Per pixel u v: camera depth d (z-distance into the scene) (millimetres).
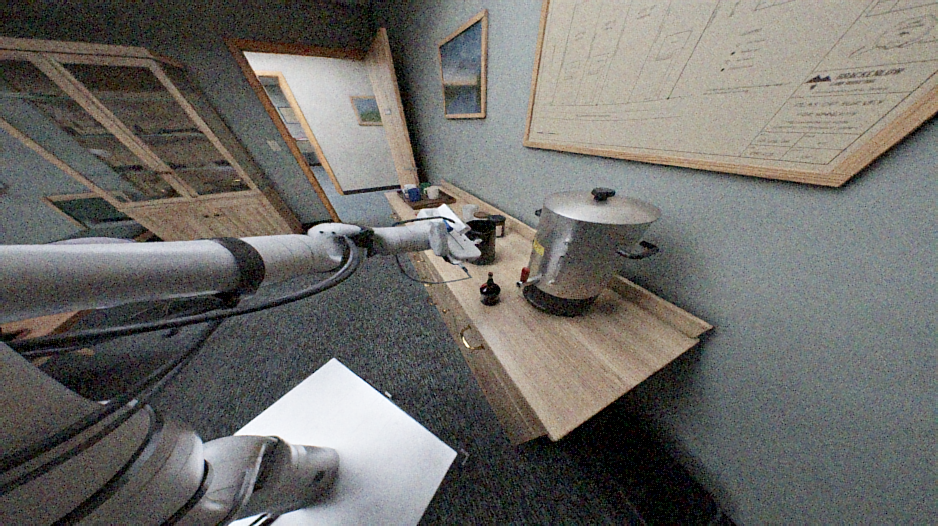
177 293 174
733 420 580
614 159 594
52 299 131
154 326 129
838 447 431
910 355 330
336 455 465
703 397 626
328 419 530
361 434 504
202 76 1706
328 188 4460
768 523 600
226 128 1908
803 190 357
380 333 1417
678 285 573
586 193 474
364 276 1935
